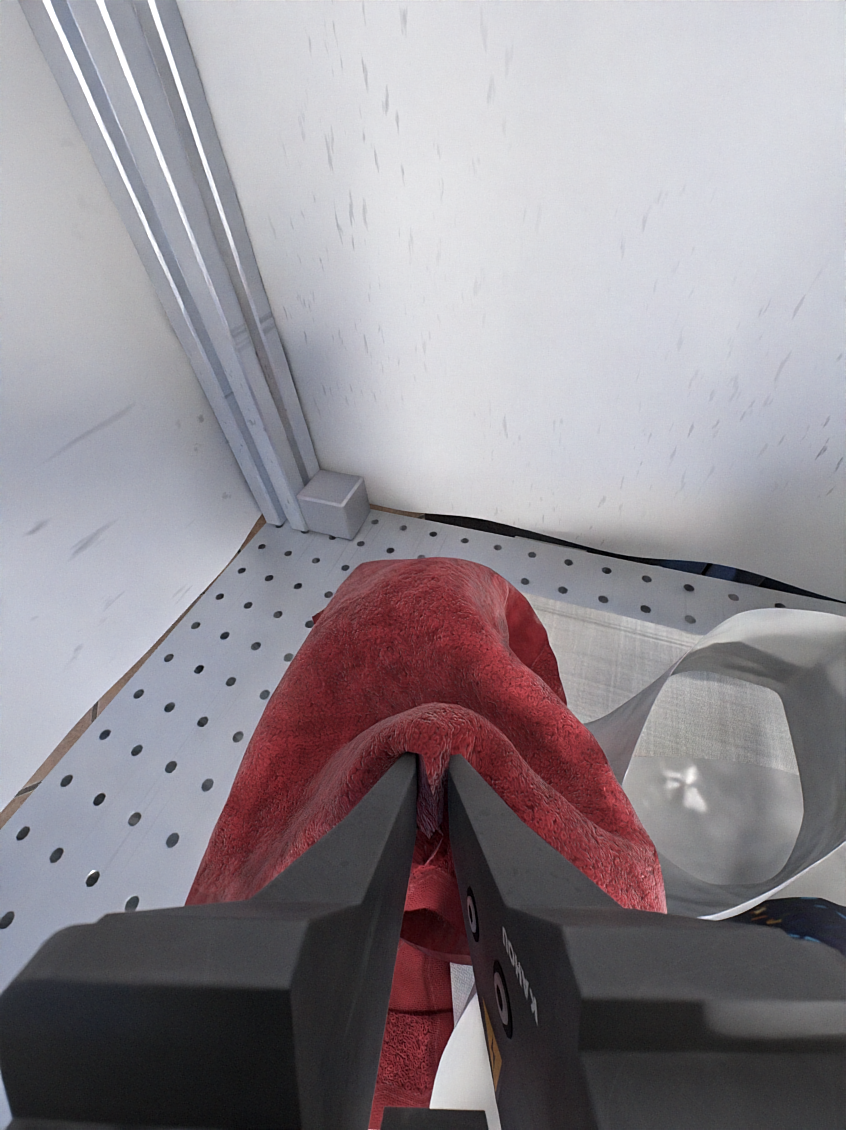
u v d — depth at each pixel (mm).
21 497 185
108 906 180
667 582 268
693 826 176
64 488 200
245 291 224
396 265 208
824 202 143
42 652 212
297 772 186
